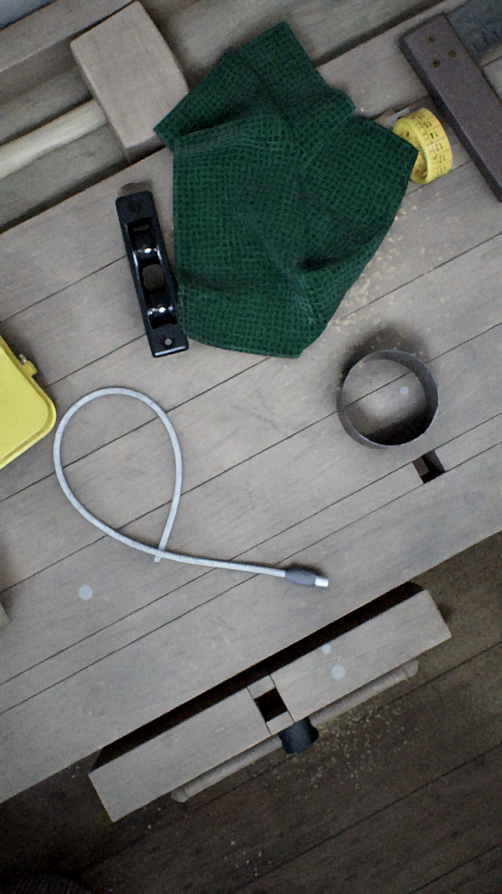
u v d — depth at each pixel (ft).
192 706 2.474
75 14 2.449
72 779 5.178
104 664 2.356
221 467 2.384
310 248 2.391
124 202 2.303
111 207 2.421
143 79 2.399
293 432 2.389
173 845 5.159
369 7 2.613
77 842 5.158
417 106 2.437
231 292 2.358
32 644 2.359
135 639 2.361
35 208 2.580
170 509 2.379
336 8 2.613
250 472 2.384
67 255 2.414
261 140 2.316
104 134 2.592
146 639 2.360
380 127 2.360
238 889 5.148
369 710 5.199
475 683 5.209
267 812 5.169
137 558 2.372
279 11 2.612
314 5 2.613
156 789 2.339
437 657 5.216
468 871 5.150
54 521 2.376
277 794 5.175
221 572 2.369
